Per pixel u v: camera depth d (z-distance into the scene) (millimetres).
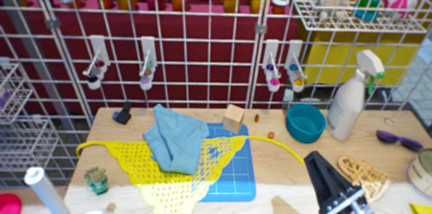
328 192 342
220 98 1549
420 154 696
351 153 767
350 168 712
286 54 1359
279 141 786
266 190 676
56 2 1312
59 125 1768
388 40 1663
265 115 855
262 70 1428
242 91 1495
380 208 656
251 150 759
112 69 1387
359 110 711
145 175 686
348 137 807
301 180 700
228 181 685
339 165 724
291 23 1271
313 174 362
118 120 798
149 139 746
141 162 712
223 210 636
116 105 1544
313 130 810
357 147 783
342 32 1622
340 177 366
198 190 663
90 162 710
